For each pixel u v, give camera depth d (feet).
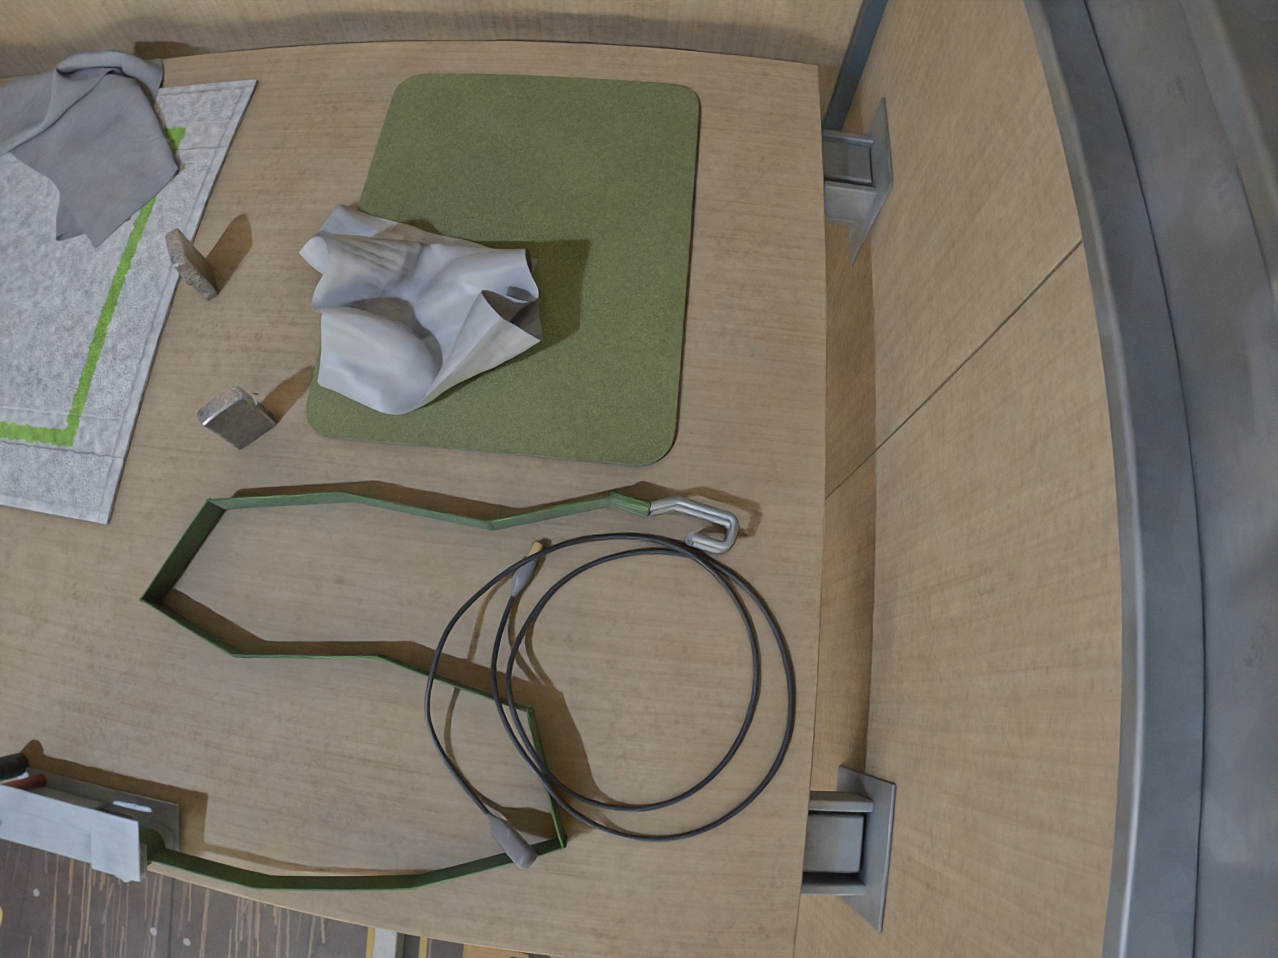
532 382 1.702
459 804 1.466
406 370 1.653
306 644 1.553
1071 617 0.913
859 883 1.526
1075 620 0.901
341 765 1.484
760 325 1.756
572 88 1.943
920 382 1.604
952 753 1.225
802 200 1.856
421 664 1.544
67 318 1.767
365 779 1.477
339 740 1.498
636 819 1.459
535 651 1.553
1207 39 0.534
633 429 1.671
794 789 1.474
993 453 1.212
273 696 1.521
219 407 1.503
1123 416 0.698
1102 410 0.883
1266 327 0.571
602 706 1.522
